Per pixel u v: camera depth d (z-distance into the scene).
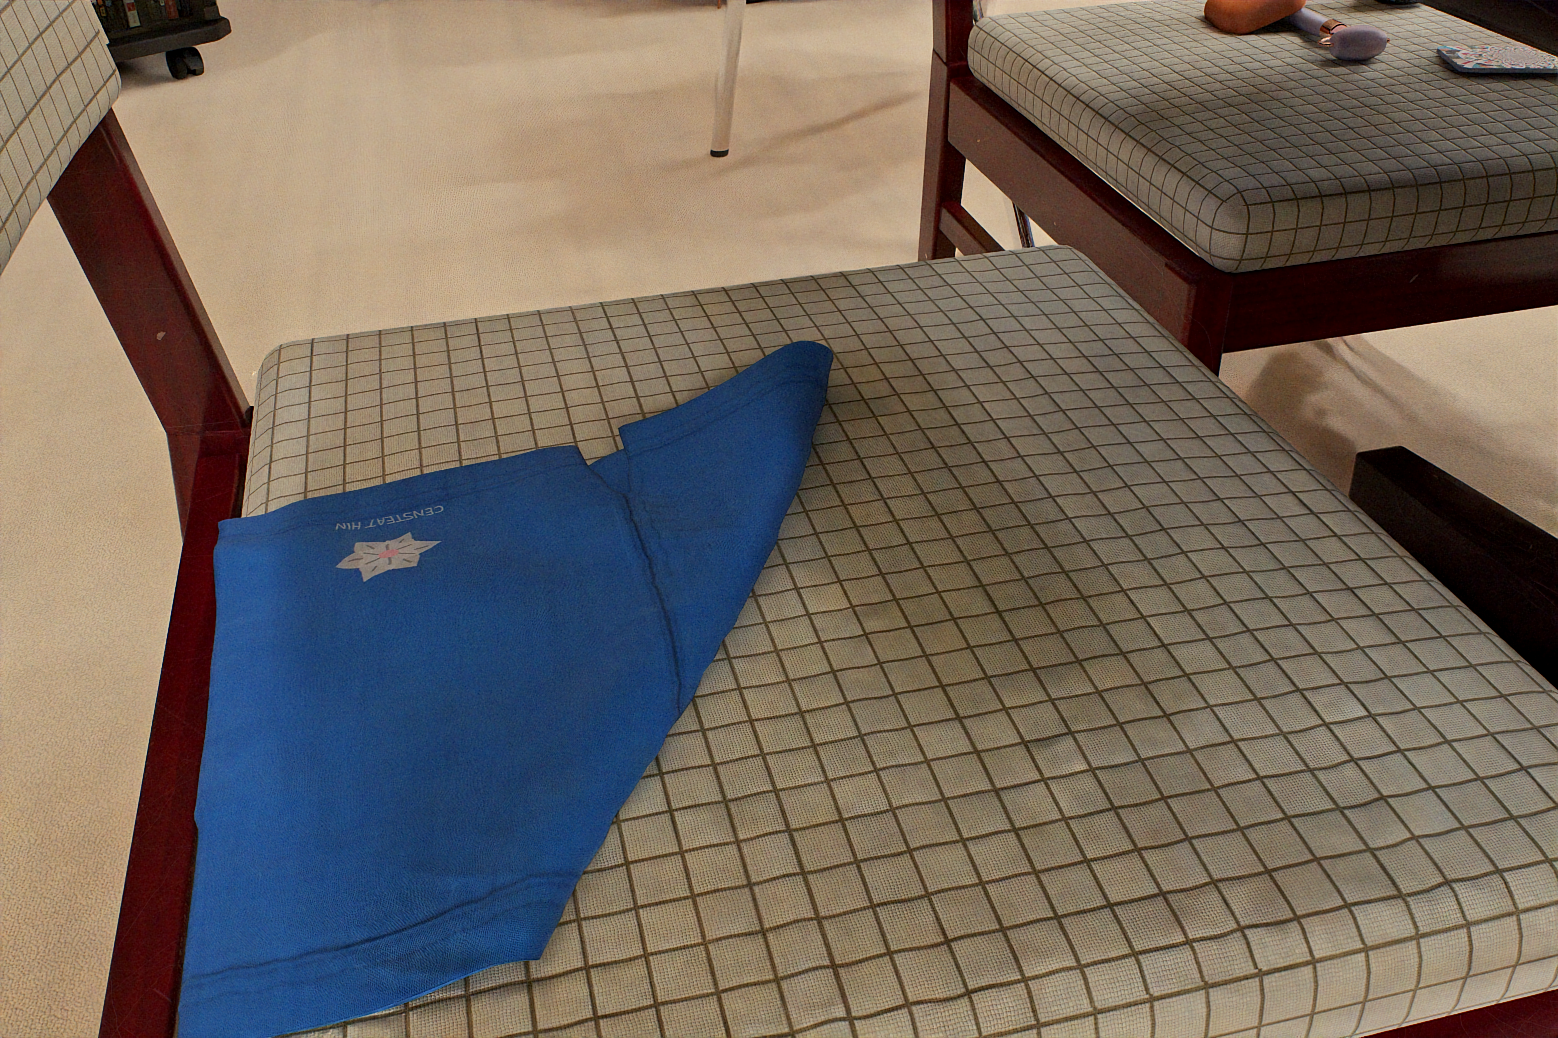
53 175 0.476
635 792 0.396
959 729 0.413
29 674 0.950
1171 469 0.530
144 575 1.041
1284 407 1.201
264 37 2.258
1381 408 1.195
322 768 0.407
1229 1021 0.354
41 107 0.476
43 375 1.310
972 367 0.598
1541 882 0.370
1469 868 0.372
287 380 0.615
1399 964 0.360
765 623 0.455
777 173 1.694
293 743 0.417
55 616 1.003
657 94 1.960
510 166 1.738
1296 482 0.526
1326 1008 0.360
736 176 1.689
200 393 0.648
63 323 1.401
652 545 0.472
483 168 1.735
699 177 1.689
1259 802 0.390
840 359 0.606
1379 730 0.411
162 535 1.085
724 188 1.657
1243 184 0.775
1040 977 0.348
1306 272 0.811
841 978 0.347
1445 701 0.422
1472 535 0.909
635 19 2.289
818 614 0.459
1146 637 0.446
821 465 0.534
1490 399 1.203
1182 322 0.806
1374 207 0.781
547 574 0.470
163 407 0.647
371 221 1.602
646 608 0.442
